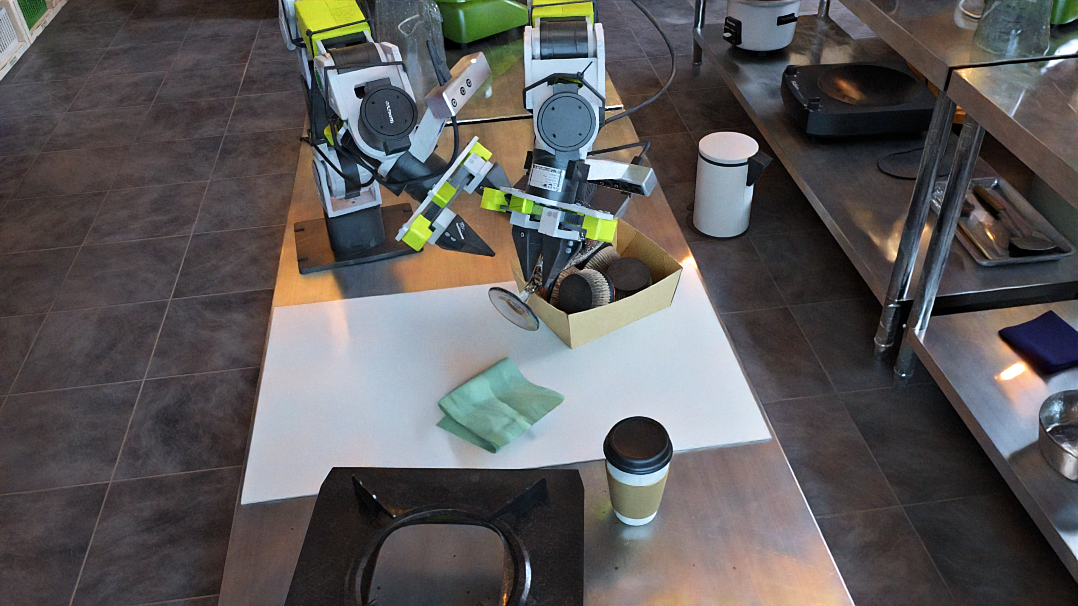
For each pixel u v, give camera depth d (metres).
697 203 2.665
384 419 1.022
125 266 2.712
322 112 1.155
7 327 2.500
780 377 2.194
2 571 1.849
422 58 1.849
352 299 1.204
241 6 4.497
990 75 1.660
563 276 1.126
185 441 2.118
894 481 1.924
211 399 2.229
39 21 4.362
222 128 3.421
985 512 1.849
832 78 2.863
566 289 1.081
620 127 1.566
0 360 2.388
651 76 3.609
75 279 2.670
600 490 0.929
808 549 0.860
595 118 0.852
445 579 0.853
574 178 0.921
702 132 3.213
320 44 0.970
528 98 0.890
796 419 2.081
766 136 2.806
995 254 2.216
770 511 0.898
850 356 2.242
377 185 1.251
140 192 3.063
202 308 2.527
